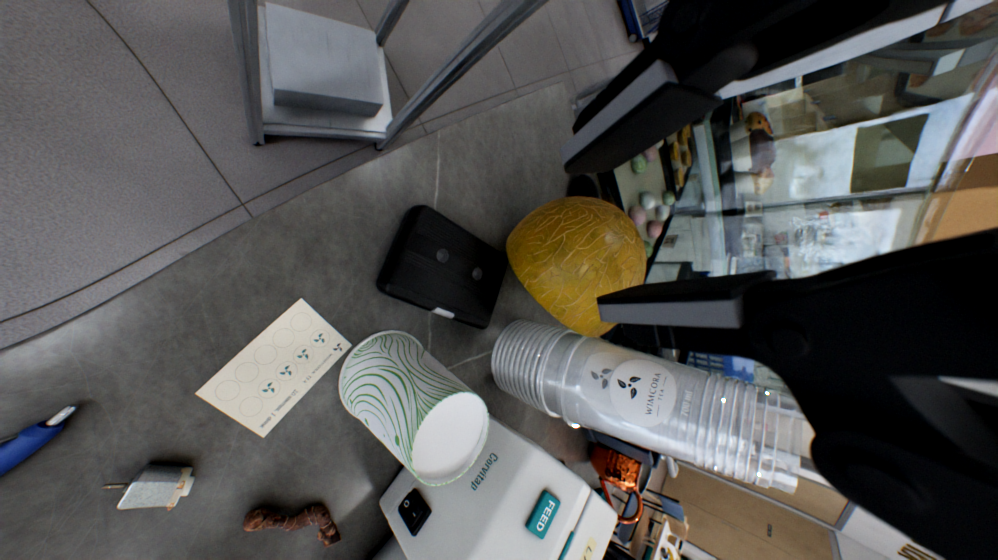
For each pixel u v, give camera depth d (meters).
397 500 0.205
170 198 0.681
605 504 0.200
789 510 3.135
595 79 2.379
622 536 1.829
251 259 0.166
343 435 0.203
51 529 0.110
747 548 3.051
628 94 0.054
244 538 0.156
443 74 0.647
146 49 0.626
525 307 0.346
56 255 0.540
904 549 2.350
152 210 0.654
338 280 0.203
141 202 0.638
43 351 0.107
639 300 0.061
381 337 0.216
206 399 0.148
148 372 0.131
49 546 0.110
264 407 0.168
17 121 0.511
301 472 0.182
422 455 0.136
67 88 0.547
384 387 0.162
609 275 0.222
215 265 0.153
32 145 0.520
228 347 0.157
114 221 0.602
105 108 0.584
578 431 0.440
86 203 0.568
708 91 0.051
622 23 2.925
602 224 0.228
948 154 0.238
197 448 0.144
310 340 0.189
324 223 0.196
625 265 0.224
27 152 0.517
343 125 0.872
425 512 0.183
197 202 0.724
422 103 0.762
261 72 0.709
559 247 0.229
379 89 0.852
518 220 0.337
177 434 0.138
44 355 0.107
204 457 0.145
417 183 0.246
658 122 0.058
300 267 0.186
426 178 0.253
